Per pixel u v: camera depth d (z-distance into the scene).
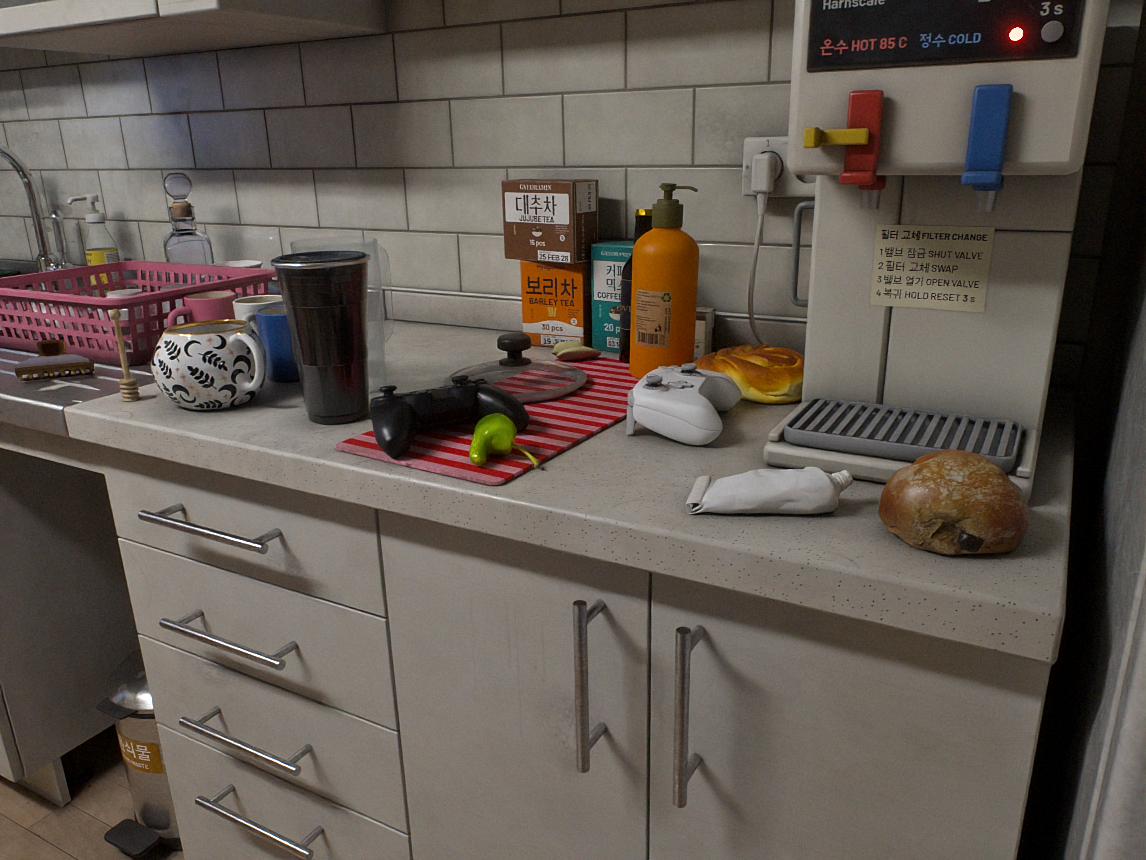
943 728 0.646
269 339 1.101
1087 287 0.999
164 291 1.237
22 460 1.450
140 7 1.157
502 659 0.848
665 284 1.026
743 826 0.764
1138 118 0.940
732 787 0.757
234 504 0.983
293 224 1.568
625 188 1.238
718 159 1.162
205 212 1.670
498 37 1.266
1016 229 0.756
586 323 1.258
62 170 1.844
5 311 1.318
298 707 1.037
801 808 0.728
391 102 1.389
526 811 0.895
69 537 1.540
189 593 1.079
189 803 1.234
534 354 1.243
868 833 0.704
